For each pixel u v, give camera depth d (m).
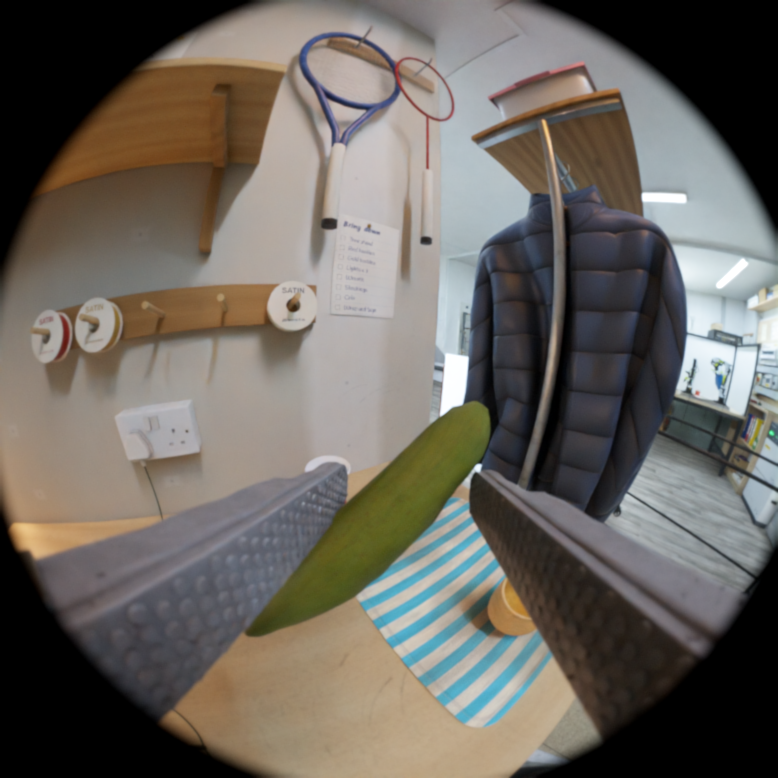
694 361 1.377
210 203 0.229
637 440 0.271
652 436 0.247
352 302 0.448
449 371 1.949
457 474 0.099
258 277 0.336
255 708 0.066
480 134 0.358
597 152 0.265
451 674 0.133
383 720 0.082
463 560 0.304
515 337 0.469
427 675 0.135
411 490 0.091
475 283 0.538
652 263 0.221
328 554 0.075
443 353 4.189
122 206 0.143
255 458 0.406
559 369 0.456
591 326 0.336
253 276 0.330
